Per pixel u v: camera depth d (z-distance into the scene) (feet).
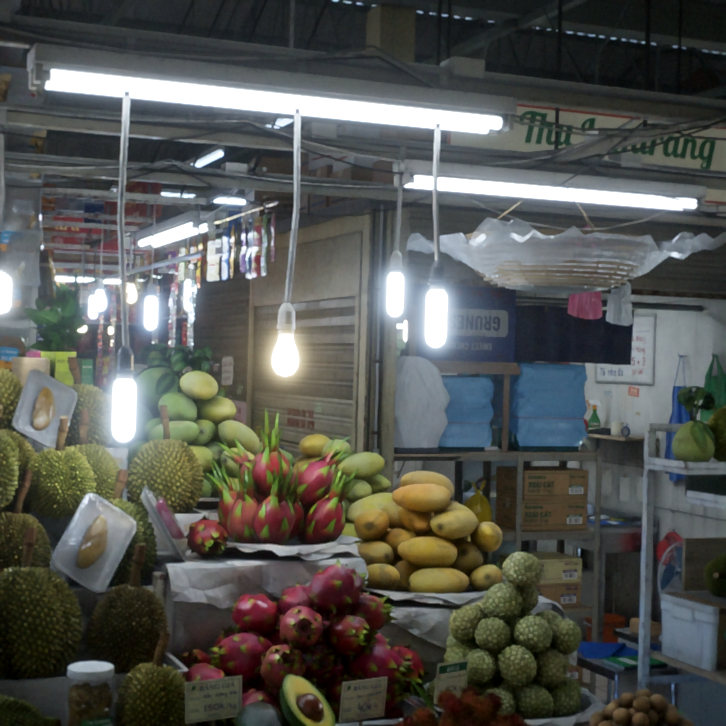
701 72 68.010
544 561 23.480
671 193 16.322
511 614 10.946
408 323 22.222
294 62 10.843
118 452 12.107
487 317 22.825
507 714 10.479
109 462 11.521
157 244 24.176
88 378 13.342
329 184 18.391
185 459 11.749
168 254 25.158
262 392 26.745
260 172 18.171
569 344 25.847
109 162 17.474
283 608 10.614
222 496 11.891
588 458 23.569
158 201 20.106
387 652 10.394
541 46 64.129
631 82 68.140
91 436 12.080
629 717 9.803
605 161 16.274
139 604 10.081
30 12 51.746
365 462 13.987
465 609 11.035
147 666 9.590
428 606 11.780
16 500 10.710
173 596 10.691
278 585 11.096
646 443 16.336
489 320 22.840
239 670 10.264
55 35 10.127
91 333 39.595
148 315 20.048
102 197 19.793
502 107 11.404
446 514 12.222
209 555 11.107
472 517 12.387
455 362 22.581
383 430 21.311
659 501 28.007
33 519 10.709
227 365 29.125
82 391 12.159
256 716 8.963
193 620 10.881
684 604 15.756
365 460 13.996
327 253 23.136
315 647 10.374
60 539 11.209
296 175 10.940
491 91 11.510
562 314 25.758
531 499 23.307
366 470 14.007
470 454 22.236
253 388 27.164
